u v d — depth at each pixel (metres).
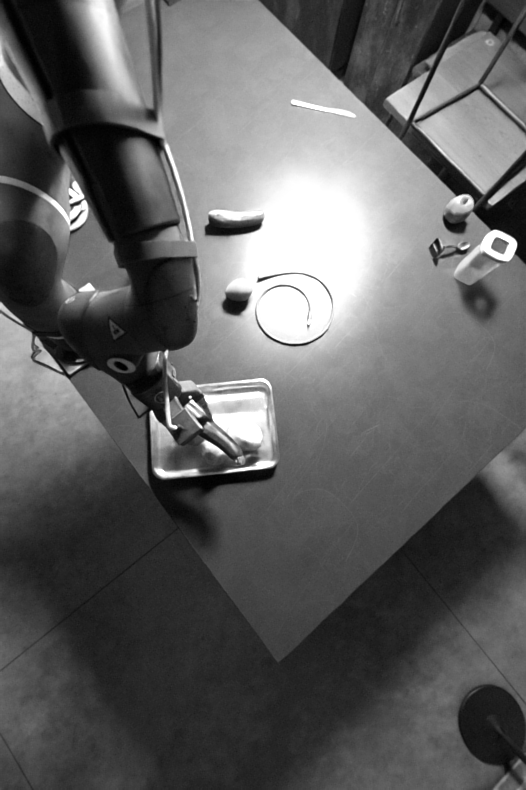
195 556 1.528
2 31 0.212
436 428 0.800
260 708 1.426
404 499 0.767
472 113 1.109
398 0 1.450
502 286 0.877
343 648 1.481
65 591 1.482
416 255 0.885
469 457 0.790
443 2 1.367
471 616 1.525
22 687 1.408
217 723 1.410
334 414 0.797
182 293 0.317
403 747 1.419
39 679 1.416
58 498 1.552
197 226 0.876
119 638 1.455
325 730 1.420
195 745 1.393
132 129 0.242
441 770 1.409
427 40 1.497
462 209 0.852
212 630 1.475
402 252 0.885
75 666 1.430
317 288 0.856
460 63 1.169
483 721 1.423
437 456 0.788
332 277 0.864
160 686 1.428
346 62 1.968
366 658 1.477
